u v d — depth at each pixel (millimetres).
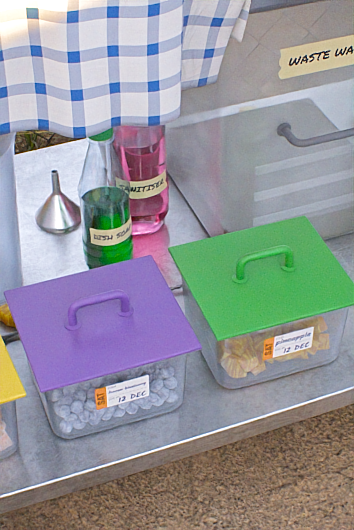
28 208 1499
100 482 1164
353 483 1372
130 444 1172
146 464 1175
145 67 759
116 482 1381
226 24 802
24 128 782
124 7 730
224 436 1196
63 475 1140
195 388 1235
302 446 1422
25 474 1142
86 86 753
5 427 1193
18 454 1163
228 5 788
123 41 744
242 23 806
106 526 1328
